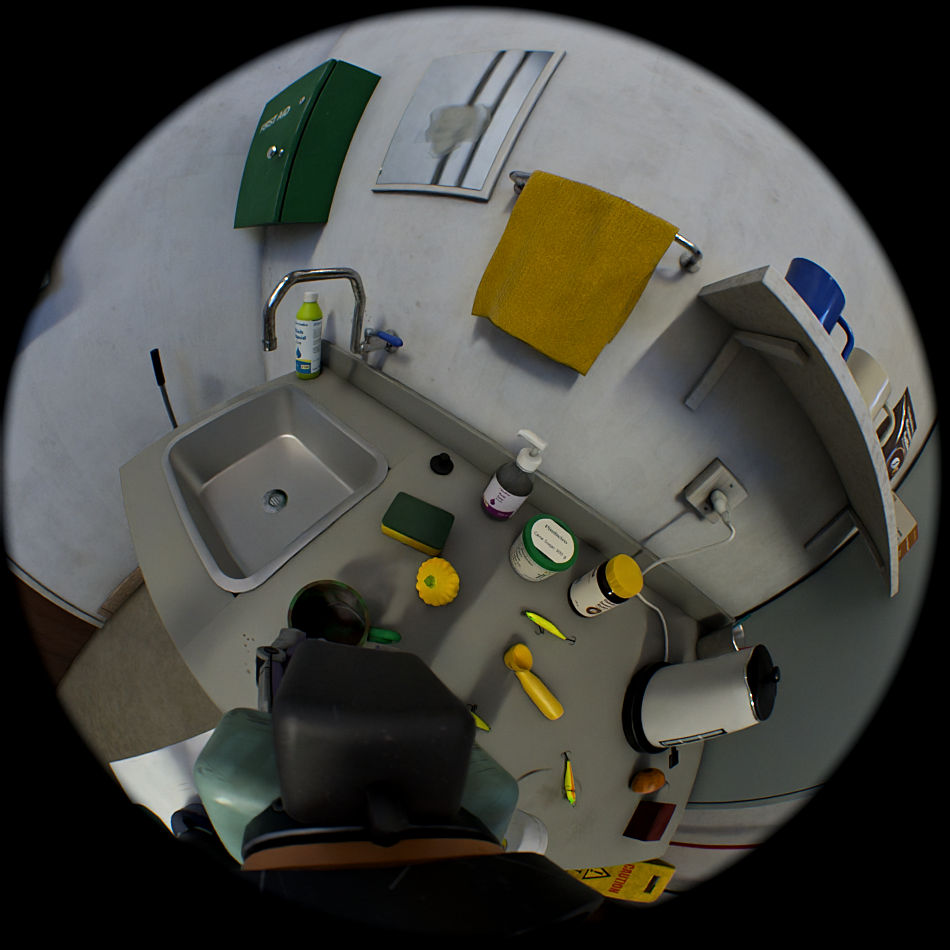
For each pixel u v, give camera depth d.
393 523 0.356
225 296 0.517
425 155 0.224
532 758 0.206
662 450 0.355
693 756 0.188
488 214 0.280
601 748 0.221
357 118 0.168
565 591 0.404
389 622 0.293
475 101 0.122
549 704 0.249
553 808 0.146
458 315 0.408
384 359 0.540
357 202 0.333
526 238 0.241
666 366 0.291
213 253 0.365
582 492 0.475
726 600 0.393
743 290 0.105
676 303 0.236
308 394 0.518
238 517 0.405
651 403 0.331
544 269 0.252
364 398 0.570
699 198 0.122
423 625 0.305
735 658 0.179
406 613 0.308
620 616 0.397
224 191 0.222
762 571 0.313
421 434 0.549
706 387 0.262
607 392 0.360
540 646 0.327
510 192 0.243
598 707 0.271
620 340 0.309
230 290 0.519
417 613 0.313
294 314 0.609
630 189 0.168
